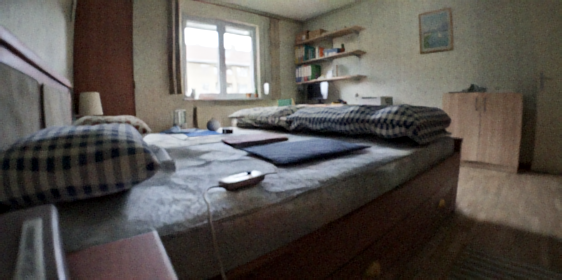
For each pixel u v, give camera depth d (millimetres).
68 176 354
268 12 4221
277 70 4356
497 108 2102
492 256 890
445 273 858
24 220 140
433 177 1008
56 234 135
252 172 576
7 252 97
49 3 914
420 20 2967
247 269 401
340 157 826
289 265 463
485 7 2300
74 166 363
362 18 3705
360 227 625
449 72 2791
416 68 3133
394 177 794
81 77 1910
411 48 3149
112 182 403
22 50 533
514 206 1342
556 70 1711
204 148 1091
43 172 328
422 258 981
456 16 2603
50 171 336
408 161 868
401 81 3334
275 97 4348
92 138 420
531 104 2069
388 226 742
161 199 464
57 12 1127
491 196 1567
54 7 1034
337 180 606
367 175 685
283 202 491
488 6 2268
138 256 219
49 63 1060
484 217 1272
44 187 329
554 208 1169
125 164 411
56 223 153
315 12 4263
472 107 2306
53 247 115
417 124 948
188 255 355
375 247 699
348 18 3919
